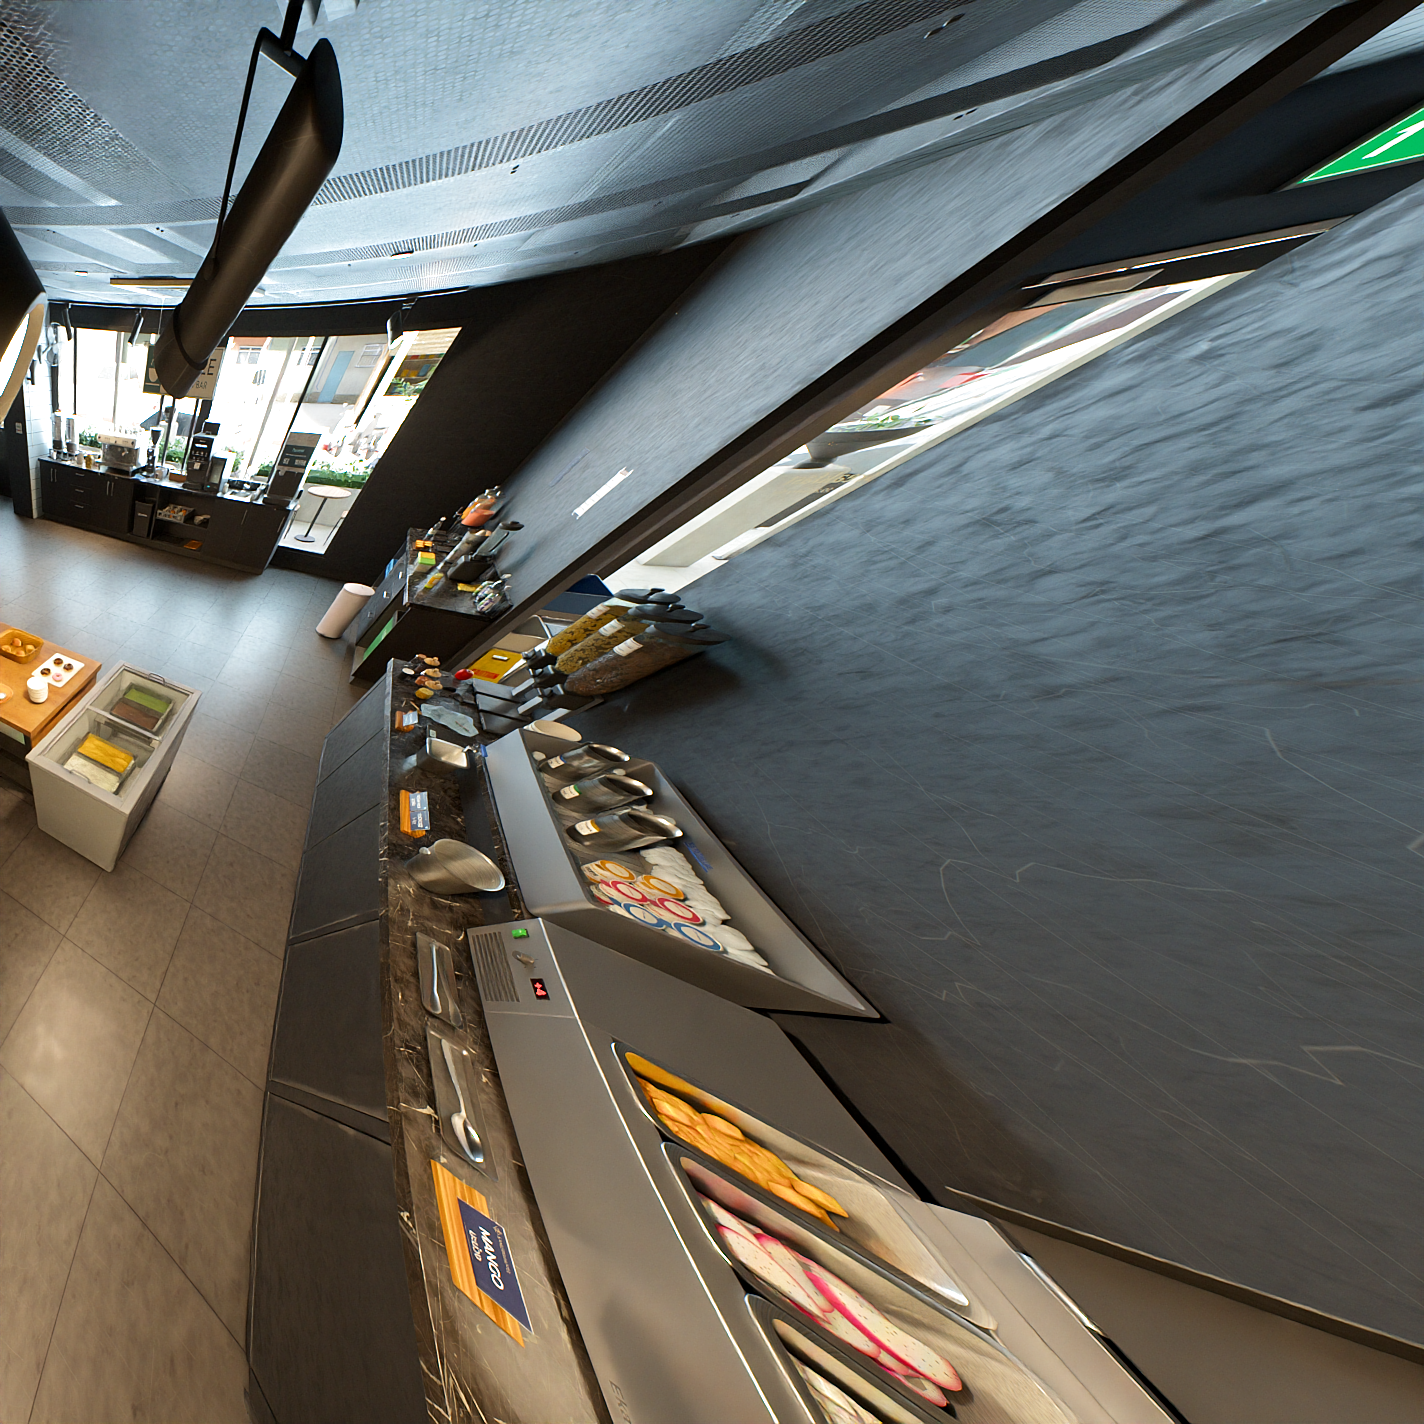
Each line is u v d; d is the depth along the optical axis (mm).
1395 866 871
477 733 1981
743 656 1533
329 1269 1068
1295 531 1078
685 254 3456
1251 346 1276
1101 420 1344
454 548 3663
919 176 2372
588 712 1860
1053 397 1438
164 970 1894
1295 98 2973
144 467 5958
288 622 4603
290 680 3745
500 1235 853
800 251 2691
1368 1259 785
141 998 1807
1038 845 1018
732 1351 725
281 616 4706
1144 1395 756
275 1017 1742
